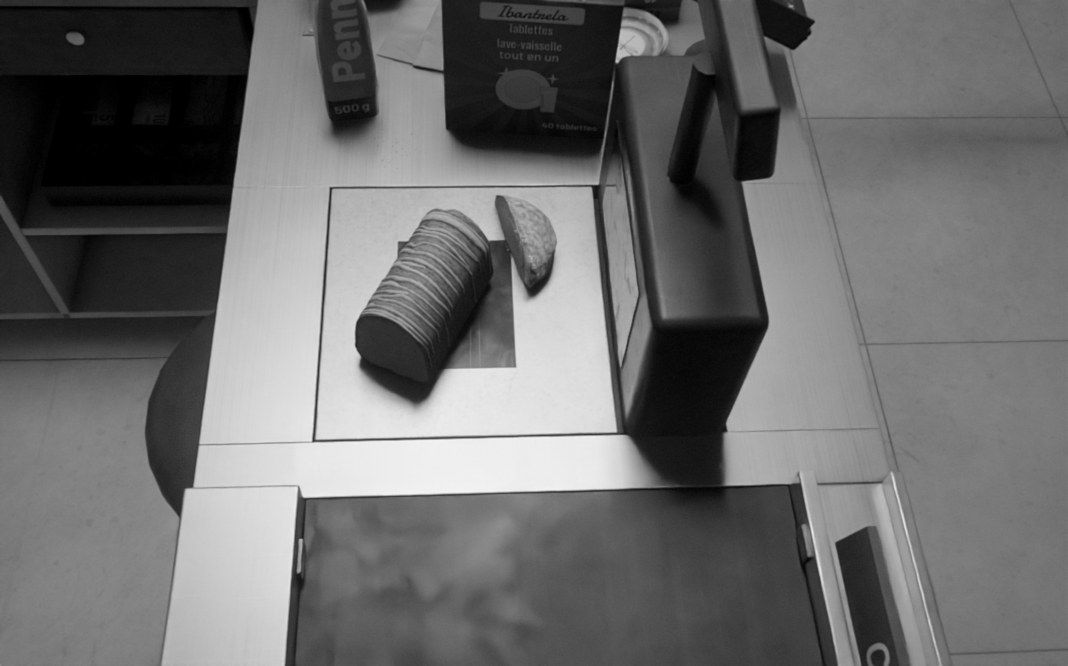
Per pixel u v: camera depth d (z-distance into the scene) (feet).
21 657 5.396
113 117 5.991
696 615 2.824
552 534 2.927
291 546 2.765
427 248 3.058
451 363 3.202
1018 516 6.106
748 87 2.231
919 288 6.956
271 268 3.359
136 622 5.521
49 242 5.964
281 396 3.113
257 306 3.278
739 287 2.664
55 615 5.519
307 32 3.940
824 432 3.140
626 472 3.037
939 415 6.443
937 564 5.922
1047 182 7.522
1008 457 6.311
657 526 2.956
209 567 2.723
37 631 5.470
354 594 2.808
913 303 6.888
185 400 3.772
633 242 2.865
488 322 3.288
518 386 3.172
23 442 6.038
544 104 3.590
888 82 7.990
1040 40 8.333
